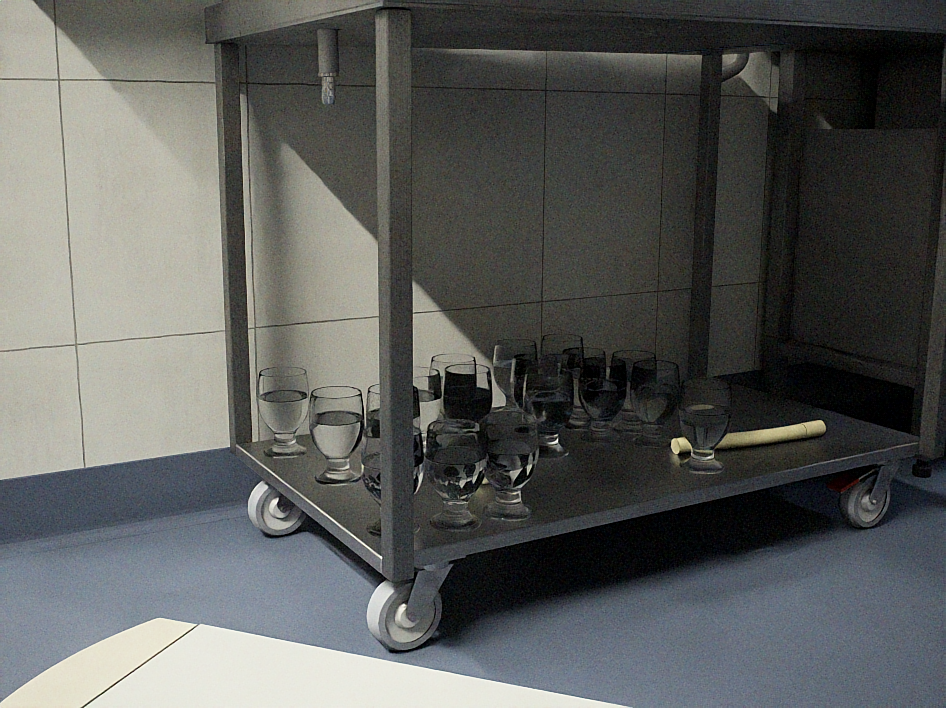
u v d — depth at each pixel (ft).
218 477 5.992
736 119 7.447
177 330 5.733
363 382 6.351
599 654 4.477
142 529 5.792
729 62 7.325
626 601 4.982
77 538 5.631
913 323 6.840
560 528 4.651
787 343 7.629
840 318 7.346
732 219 7.594
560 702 1.833
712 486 5.079
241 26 4.903
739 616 4.829
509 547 5.620
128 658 1.960
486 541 4.463
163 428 5.790
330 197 6.037
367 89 6.032
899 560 5.459
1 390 5.334
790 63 7.329
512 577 5.245
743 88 7.430
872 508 5.857
